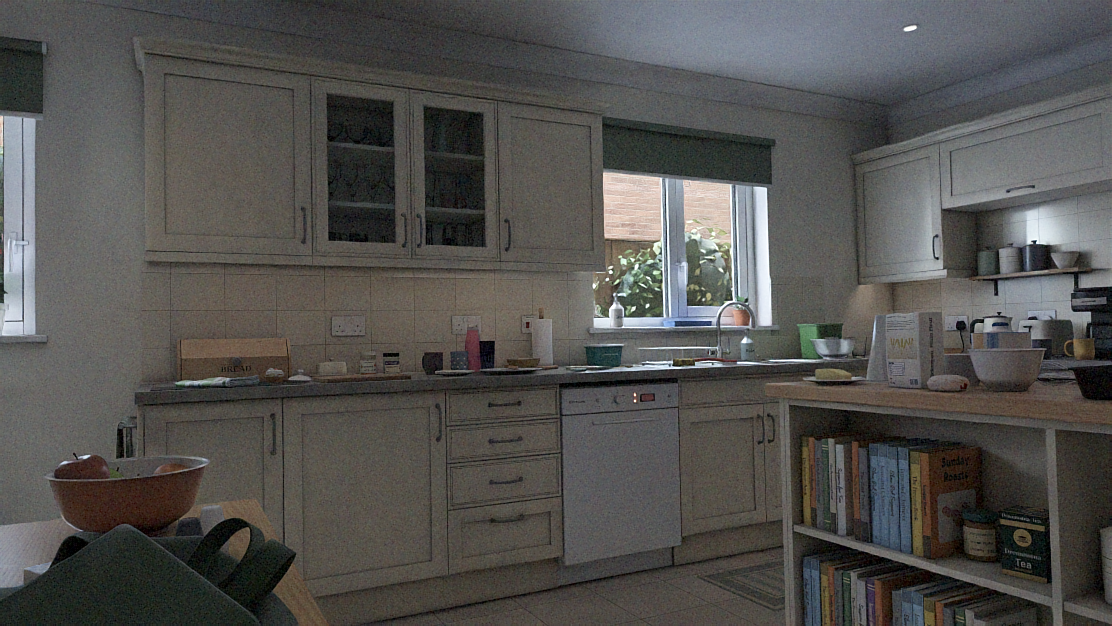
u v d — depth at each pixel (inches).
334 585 107.84
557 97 137.03
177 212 109.85
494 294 144.76
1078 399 59.65
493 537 119.31
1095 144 140.84
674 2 129.58
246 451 103.49
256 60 114.68
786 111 180.45
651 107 162.99
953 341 179.74
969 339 176.14
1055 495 59.64
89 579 23.11
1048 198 157.42
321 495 107.75
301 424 106.56
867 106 189.62
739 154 172.79
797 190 181.30
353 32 134.00
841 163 188.25
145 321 118.12
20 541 47.18
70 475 45.06
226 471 102.28
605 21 136.76
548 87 151.86
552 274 150.51
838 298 186.23
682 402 136.25
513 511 120.65
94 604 22.16
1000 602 69.41
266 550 27.55
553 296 150.45
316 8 128.40
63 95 114.48
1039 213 161.79
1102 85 138.18
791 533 85.07
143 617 21.31
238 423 103.16
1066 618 59.48
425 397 114.77
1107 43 148.99
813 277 182.27
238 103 114.07
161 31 120.77
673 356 163.03
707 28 140.80
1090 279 152.91
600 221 141.60
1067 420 58.09
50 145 113.52
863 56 156.67
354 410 109.93
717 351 162.94
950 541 72.03
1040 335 148.43
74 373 113.92
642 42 146.83
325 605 109.50
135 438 117.25
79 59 115.57
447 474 115.96
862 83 173.59
